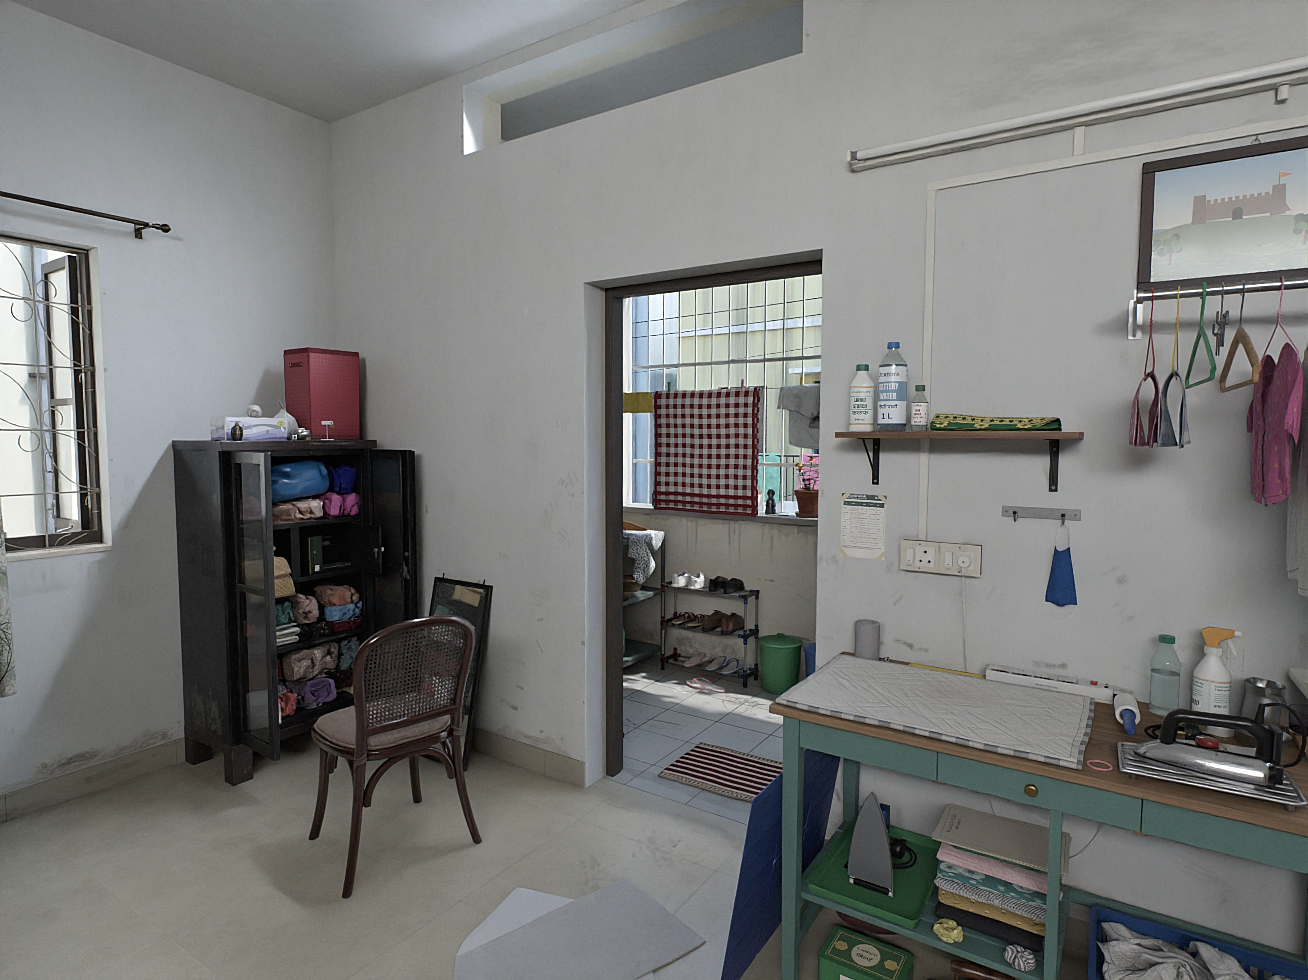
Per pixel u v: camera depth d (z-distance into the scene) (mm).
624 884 2428
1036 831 1940
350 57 3154
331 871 2511
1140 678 1987
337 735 2498
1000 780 1664
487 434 3313
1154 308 1925
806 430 4098
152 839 2707
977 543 2196
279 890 2407
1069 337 2036
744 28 2923
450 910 2308
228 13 2824
